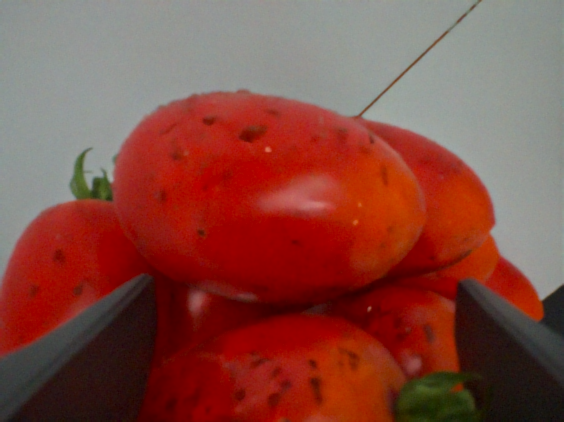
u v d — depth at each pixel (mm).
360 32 257
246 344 80
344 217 85
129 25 201
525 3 261
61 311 116
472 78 265
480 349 77
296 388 70
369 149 89
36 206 242
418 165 122
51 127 217
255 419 69
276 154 87
